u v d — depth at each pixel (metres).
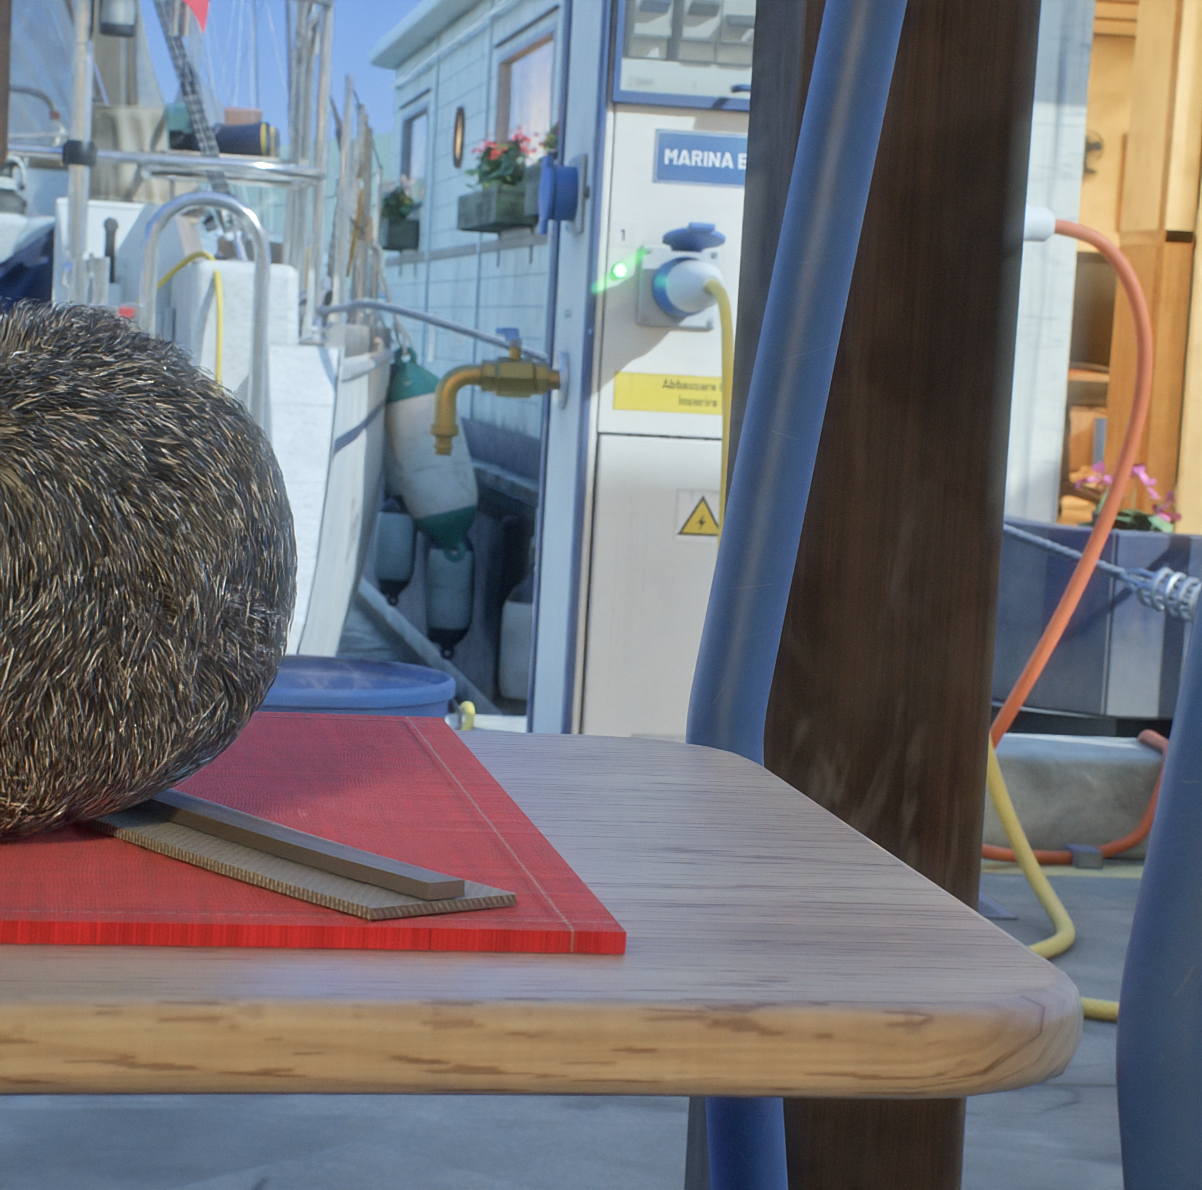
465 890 0.547
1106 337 10.641
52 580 0.563
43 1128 2.100
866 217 1.131
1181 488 8.708
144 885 0.550
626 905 0.577
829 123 0.827
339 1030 0.482
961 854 1.160
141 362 0.592
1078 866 3.403
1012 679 4.995
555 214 2.919
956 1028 0.503
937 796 1.156
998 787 3.093
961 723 1.155
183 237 6.945
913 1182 1.168
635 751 0.793
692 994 0.502
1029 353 6.368
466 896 0.542
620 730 2.875
